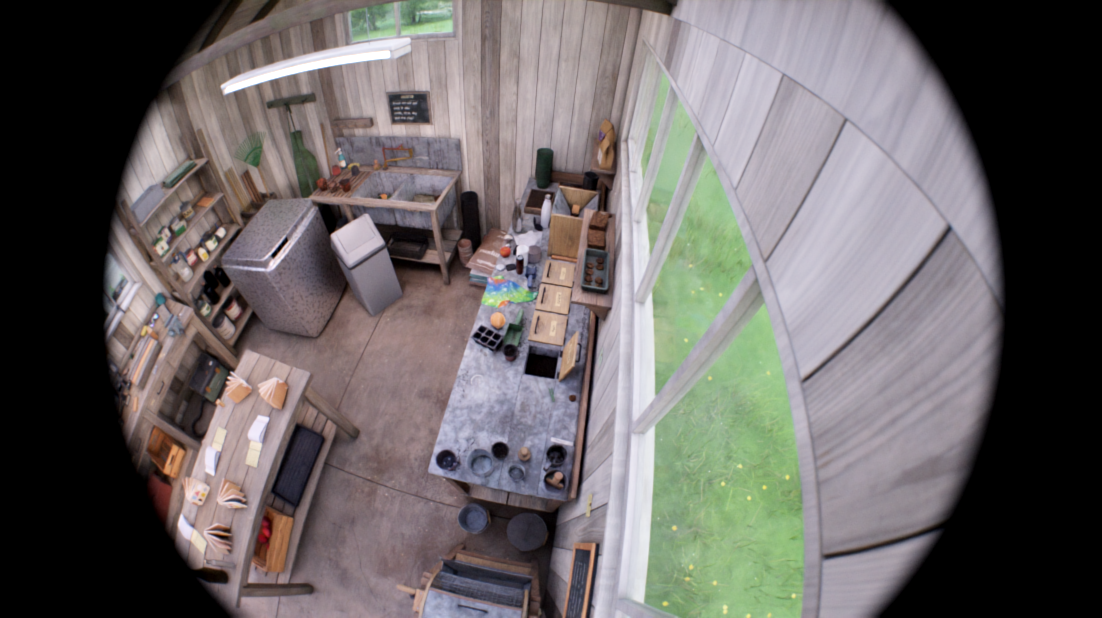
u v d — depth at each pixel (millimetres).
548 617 1254
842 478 155
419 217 2566
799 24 222
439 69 2118
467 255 3075
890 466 119
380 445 2121
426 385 2458
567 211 2191
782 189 290
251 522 987
